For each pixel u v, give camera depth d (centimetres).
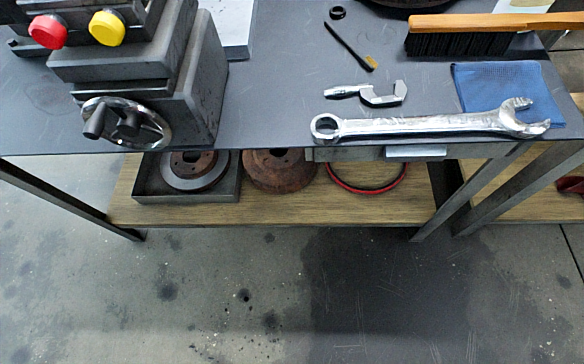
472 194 78.7
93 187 145.4
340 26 67.3
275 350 106.1
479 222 102.9
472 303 107.9
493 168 66.0
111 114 46.5
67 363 109.7
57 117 61.2
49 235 135.1
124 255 127.6
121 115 41.5
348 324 108.0
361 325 107.5
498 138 50.1
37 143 58.3
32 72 68.7
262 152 110.1
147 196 107.0
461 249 117.1
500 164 64.4
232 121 56.7
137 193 111.8
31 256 131.0
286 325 109.6
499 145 56.5
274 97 58.7
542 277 110.0
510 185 83.5
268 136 54.3
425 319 106.7
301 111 56.5
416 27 55.6
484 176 69.5
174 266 123.5
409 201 105.2
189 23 48.1
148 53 38.0
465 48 58.4
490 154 59.5
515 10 57.1
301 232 125.9
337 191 109.3
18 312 120.0
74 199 98.9
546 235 116.9
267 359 105.0
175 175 114.7
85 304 119.2
